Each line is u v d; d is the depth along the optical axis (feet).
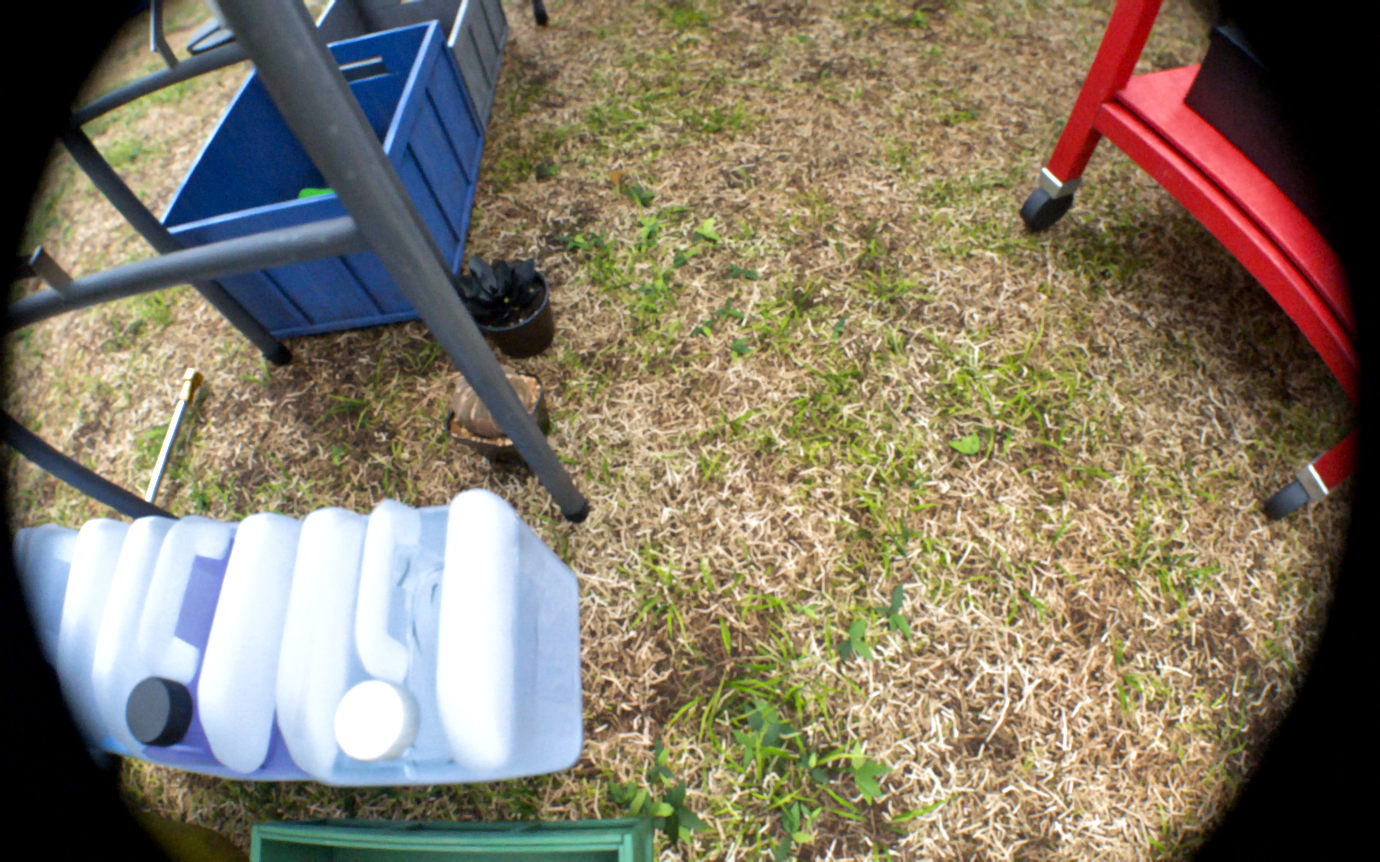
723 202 2.799
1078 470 1.965
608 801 1.623
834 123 3.041
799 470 2.077
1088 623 1.727
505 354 2.426
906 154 2.838
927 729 1.637
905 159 2.844
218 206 2.327
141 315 2.788
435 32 2.526
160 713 1.060
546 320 2.308
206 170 2.255
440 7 3.602
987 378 2.197
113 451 2.404
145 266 0.925
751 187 2.837
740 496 2.053
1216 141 1.752
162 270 0.921
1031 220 2.440
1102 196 2.636
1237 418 2.004
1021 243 2.526
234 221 1.974
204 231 1.992
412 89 2.267
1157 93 1.896
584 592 1.934
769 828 1.545
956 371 2.230
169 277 0.929
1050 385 2.162
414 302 1.039
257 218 1.977
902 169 2.818
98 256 3.154
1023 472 1.924
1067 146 2.168
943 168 2.800
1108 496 1.924
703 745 1.678
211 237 2.021
